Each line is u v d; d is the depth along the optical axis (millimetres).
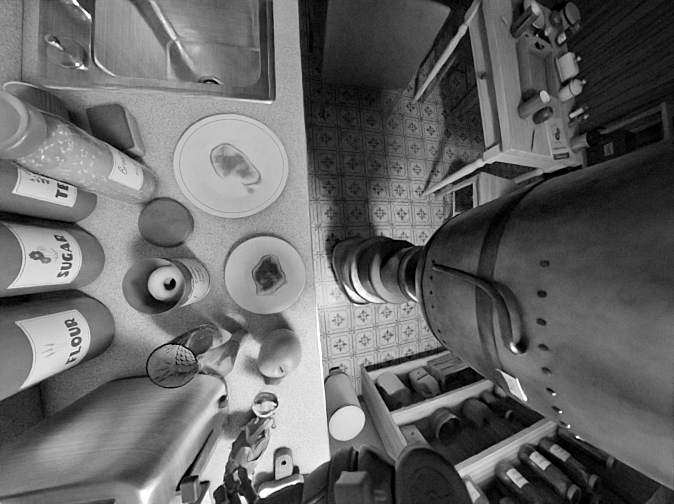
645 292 93
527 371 160
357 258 851
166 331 322
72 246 252
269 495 145
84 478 152
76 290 287
